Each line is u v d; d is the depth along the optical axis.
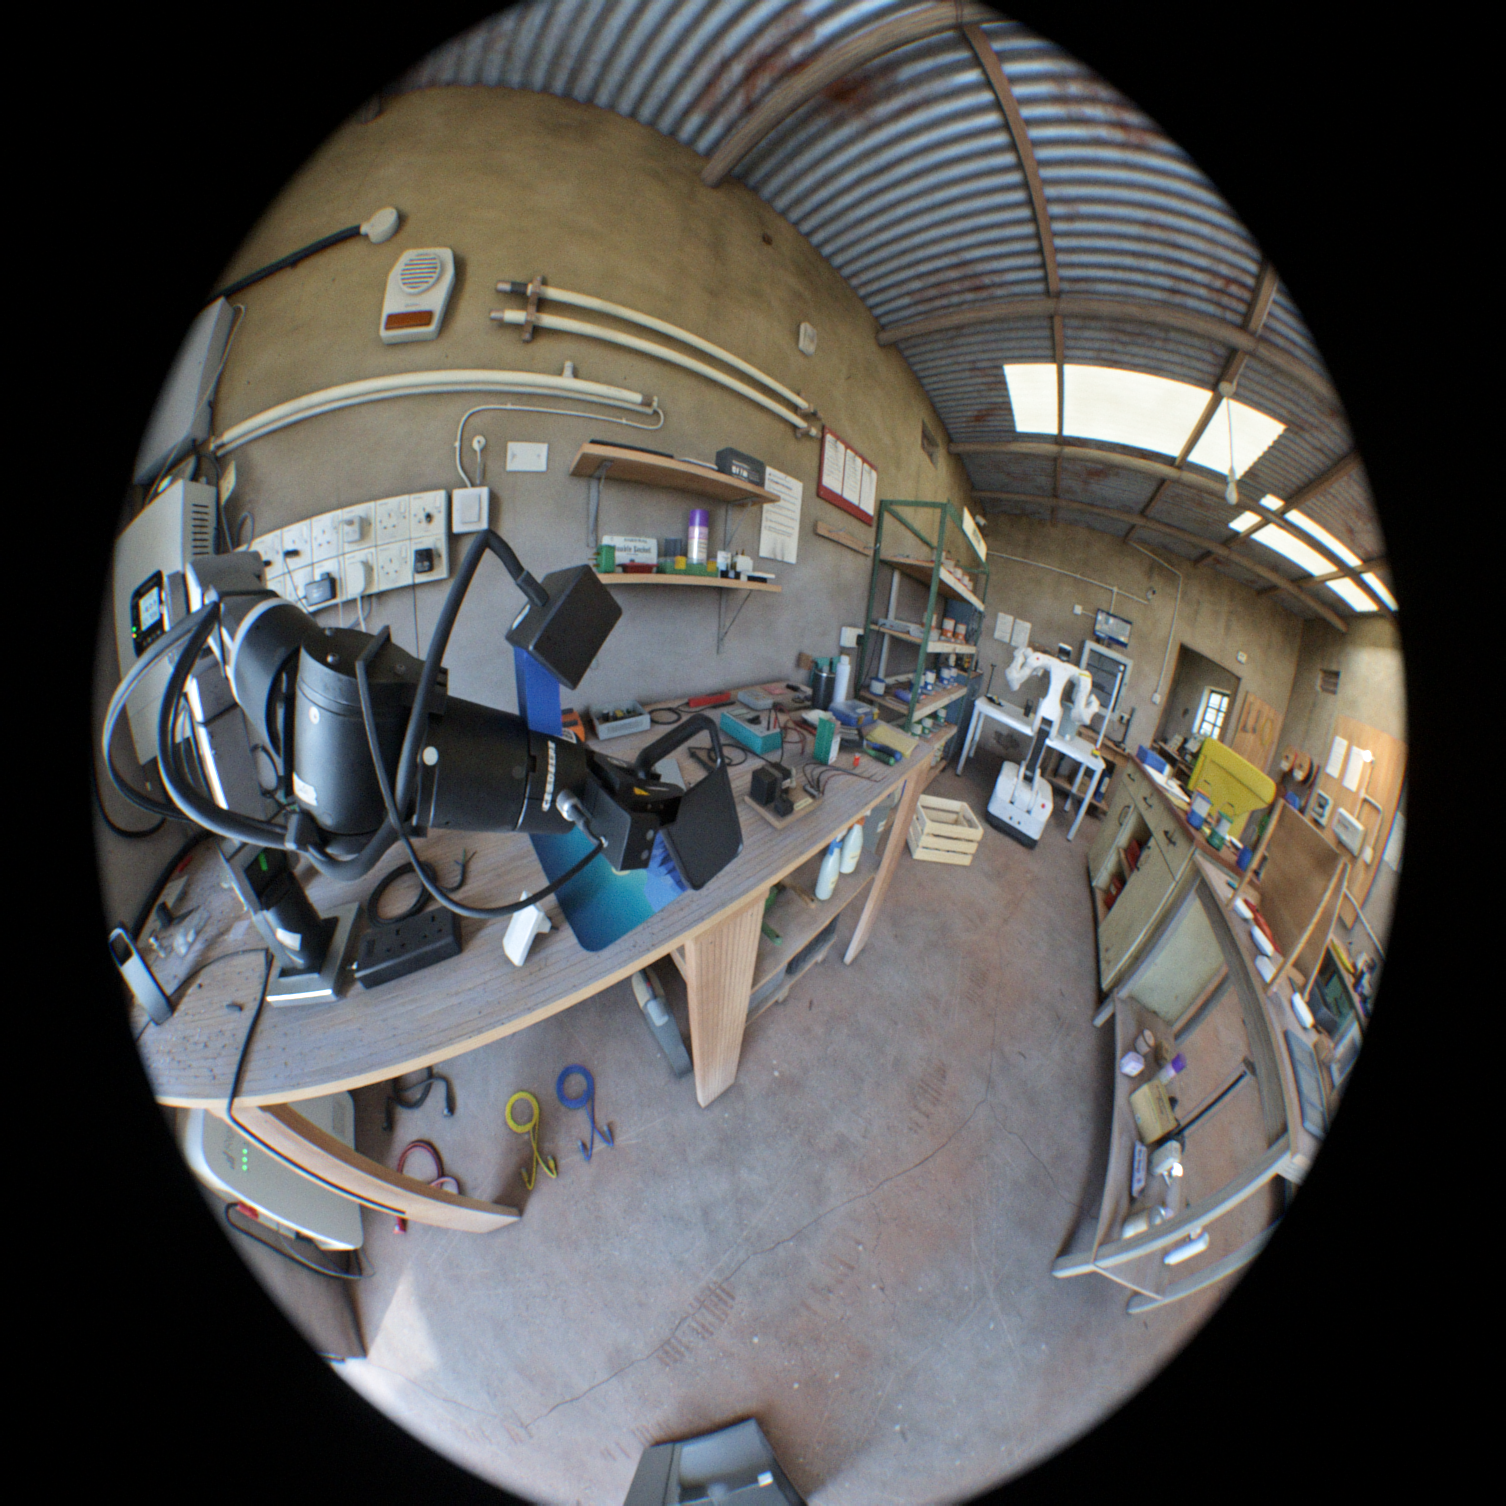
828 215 0.476
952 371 1.155
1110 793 2.357
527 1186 0.421
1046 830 2.175
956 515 1.350
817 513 1.214
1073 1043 0.742
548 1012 0.255
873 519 1.486
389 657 0.083
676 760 0.722
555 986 0.272
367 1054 0.118
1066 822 2.293
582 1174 0.509
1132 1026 0.549
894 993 1.132
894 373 1.203
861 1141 0.669
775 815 0.569
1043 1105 0.593
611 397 0.565
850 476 1.242
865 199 0.376
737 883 0.444
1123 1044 0.515
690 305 0.570
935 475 1.833
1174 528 0.943
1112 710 2.202
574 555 0.701
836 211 0.452
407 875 0.311
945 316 0.745
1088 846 1.957
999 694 3.431
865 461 1.277
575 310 0.415
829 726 0.747
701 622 1.042
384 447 0.280
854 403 1.114
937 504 1.240
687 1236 0.431
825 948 1.202
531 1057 0.750
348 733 0.060
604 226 0.313
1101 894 1.343
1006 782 2.092
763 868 0.475
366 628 0.386
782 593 1.238
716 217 0.432
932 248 0.486
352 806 0.066
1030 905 1.483
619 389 0.559
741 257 0.551
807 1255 0.397
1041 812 1.850
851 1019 1.047
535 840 0.445
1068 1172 0.348
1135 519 1.246
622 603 0.839
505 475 0.509
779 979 1.031
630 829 0.144
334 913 0.188
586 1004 0.977
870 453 1.299
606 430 0.619
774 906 0.907
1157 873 0.726
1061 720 2.157
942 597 2.557
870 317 0.953
